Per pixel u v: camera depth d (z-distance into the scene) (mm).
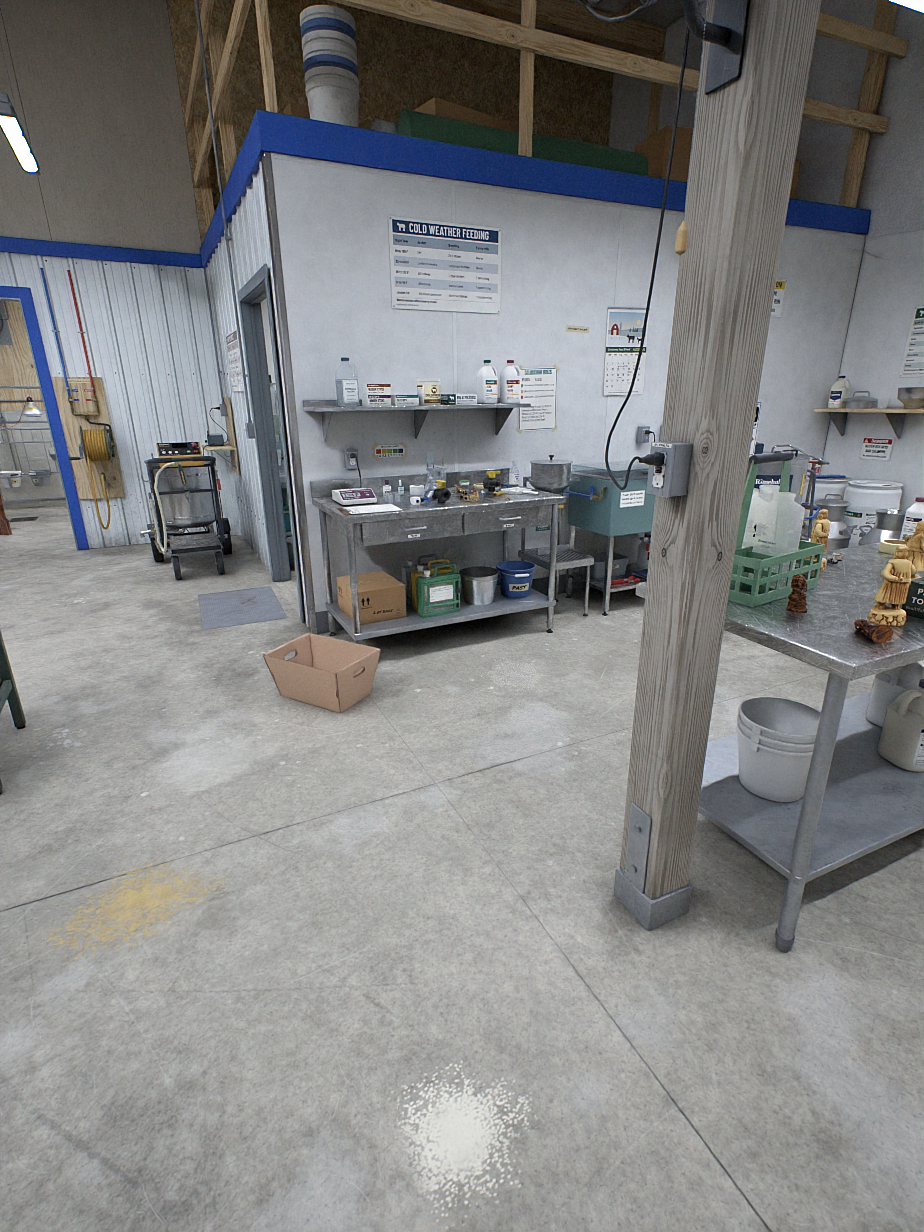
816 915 1855
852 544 5088
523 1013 1569
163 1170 1271
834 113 4542
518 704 3104
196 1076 1438
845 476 5354
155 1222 1195
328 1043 1503
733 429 1374
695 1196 1222
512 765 2597
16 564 5774
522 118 3698
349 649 3260
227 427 6358
